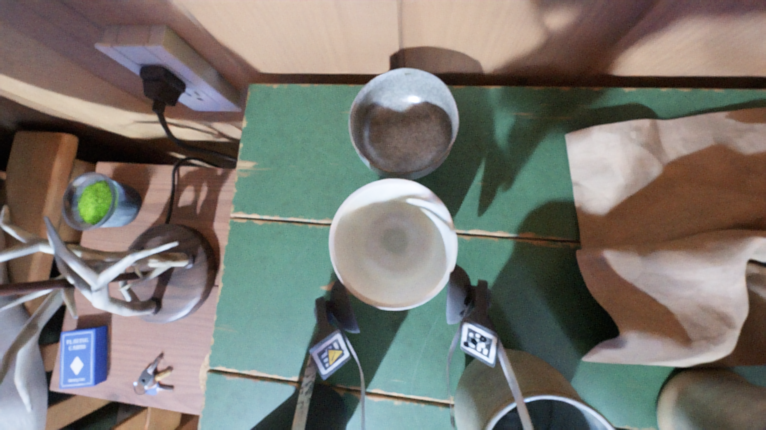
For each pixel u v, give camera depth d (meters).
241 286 0.258
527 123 0.249
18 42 0.282
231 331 0.254
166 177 0.485
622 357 0.196
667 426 0.201
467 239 0.241
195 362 0.436
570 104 0.247
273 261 0.258
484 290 0.160
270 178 0.269
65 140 0.485
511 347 0.226
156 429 0.752
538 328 0.226
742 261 0.165
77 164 0.523
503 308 0.231
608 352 0.198
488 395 0.169
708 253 0.171
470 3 0.196
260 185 0.269
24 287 0.279
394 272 0.234
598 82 0.272
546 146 0.244
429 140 0.245
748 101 0.231
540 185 0.240
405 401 0.230
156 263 0.384
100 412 0.681
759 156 0.209
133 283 0.387
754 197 0.192
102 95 0.385
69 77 0.344
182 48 0.257
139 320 0.456
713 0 0.180
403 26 0.224
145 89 0.260
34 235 0.318
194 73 0.270
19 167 0.483
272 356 0.247
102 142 0.613
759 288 0.191
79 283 0.319
